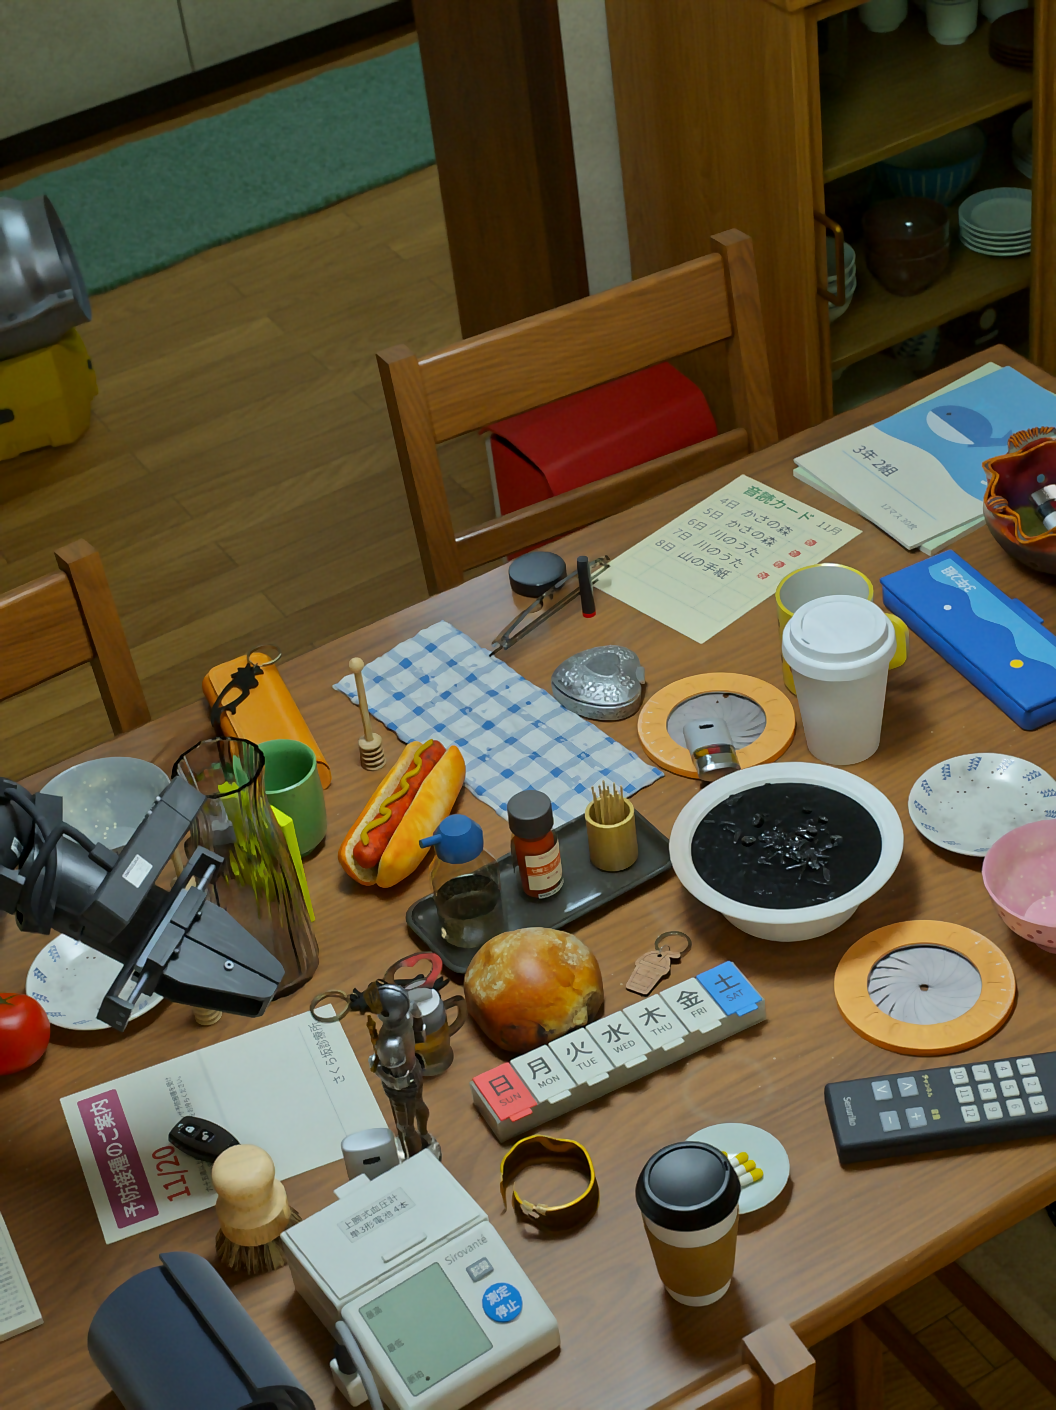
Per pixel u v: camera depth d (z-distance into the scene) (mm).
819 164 2917
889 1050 1796
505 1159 1728
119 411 3932
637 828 1995
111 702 2230
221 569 3570
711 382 3264
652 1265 1673
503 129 3473
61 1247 1740
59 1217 1761
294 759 2020
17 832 1687
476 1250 1633
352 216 4345
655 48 3037
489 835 2020
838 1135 1714
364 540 3587
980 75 3111
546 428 3162
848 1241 1670
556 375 2434
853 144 3008
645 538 2312
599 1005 1846
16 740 3319
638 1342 1626
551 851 1916
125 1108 1833
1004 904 1855
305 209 4359
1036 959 1849
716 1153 1599
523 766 2078
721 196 3044
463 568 2483
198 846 1740
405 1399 1576
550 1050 1802
